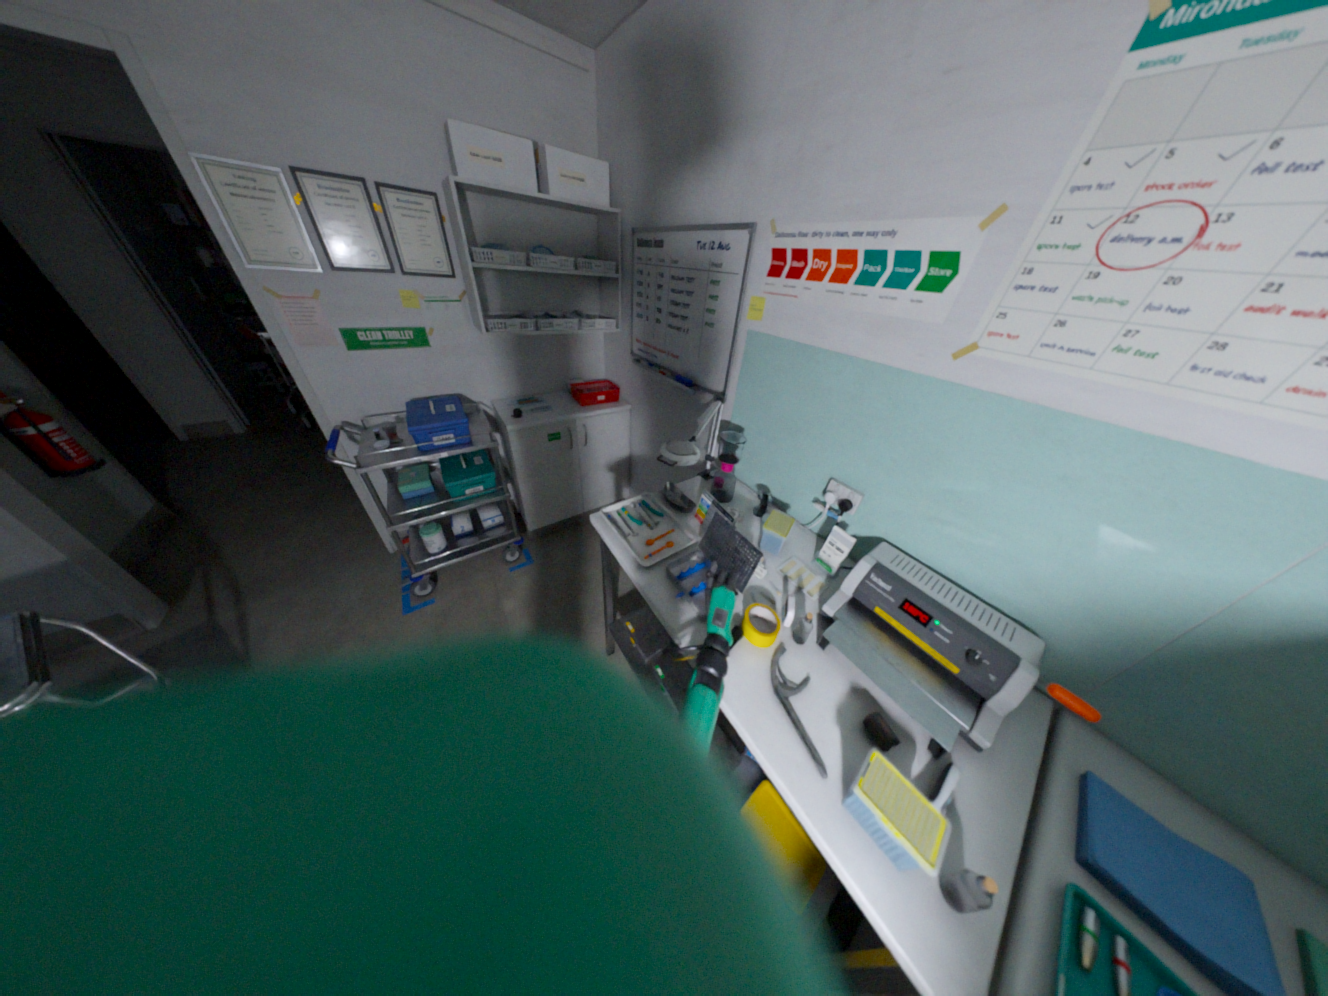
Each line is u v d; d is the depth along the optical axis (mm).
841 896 1097
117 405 3408
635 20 1329
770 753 657
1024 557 774
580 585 2047
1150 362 574
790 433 1225
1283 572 521
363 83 1247
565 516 2335
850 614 893
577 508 2368
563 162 1510
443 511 1692
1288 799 568
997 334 719
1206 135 485
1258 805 595
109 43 952
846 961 657
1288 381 483
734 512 1299
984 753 689
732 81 1063
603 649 1724
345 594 1853
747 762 1160
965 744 700
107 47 953
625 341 2068
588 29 1452
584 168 1569
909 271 816
